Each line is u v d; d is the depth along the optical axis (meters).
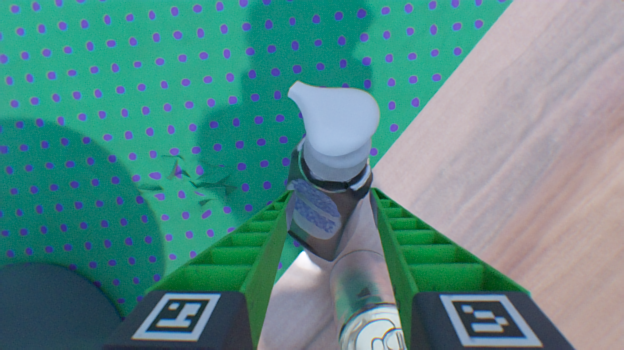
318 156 0.158
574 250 0.356
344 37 0.324
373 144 0.339
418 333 0.088
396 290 0.122
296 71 0.329
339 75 0.329
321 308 0.369
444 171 0.344
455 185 0.346
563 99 0.332
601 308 0.366
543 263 0.358
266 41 0.325
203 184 0.347
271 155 0.342
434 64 0.327
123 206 0.351
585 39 0.322
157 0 0.320
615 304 0.365
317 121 0.143
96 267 0.363
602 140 0.338
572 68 0.327
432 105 0.334
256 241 0.145
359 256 0.342
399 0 0.318
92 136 0.340
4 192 0.350
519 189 0.346
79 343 0.283
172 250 0.359
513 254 0.357
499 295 0.090
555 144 0.339
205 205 0.344
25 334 0.247
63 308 0.294
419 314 0.088
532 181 0.345
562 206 0.349
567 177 0.344
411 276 0.103
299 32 0.323
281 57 0.327
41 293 0.291
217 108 0.335
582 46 0.324
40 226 0.356
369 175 0.182
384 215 0.158
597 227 0.352
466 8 0.318
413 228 0.152
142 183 0.344
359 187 0.178
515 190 0.346
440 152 0.341
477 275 0.107
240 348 0.093
